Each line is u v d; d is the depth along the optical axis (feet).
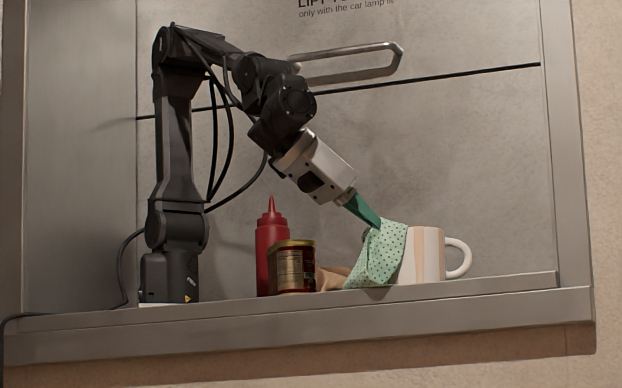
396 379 6.482
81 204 7.815
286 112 6.389
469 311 6.327
